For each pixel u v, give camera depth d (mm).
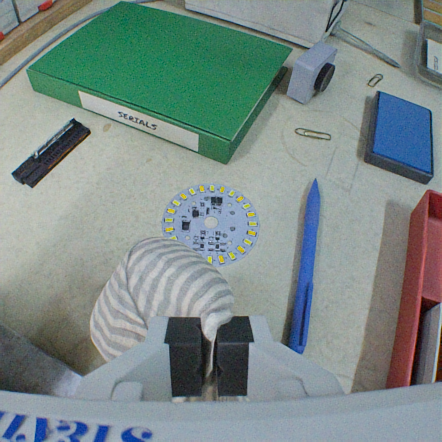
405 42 414
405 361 180
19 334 196
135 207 250
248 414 53
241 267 232
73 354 194
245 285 225
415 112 314
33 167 253
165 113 266
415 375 185
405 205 270
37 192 250
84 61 297
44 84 294
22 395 54
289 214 256
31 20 350
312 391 68
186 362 89
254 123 304
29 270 218
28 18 352
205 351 94
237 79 294
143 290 112
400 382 175
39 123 288
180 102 273
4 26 325
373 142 289
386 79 361
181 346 88
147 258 119
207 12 389
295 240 245
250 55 316
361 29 418
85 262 225
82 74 286
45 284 214
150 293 112
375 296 227
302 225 252
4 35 332
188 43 320
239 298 220
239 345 89
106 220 243
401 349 192
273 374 81
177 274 113
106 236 236
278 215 255
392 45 405
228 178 270
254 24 376
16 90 310
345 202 266
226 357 90
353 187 275
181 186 262
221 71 299
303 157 287
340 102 330
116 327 117
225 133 258
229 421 51
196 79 290
